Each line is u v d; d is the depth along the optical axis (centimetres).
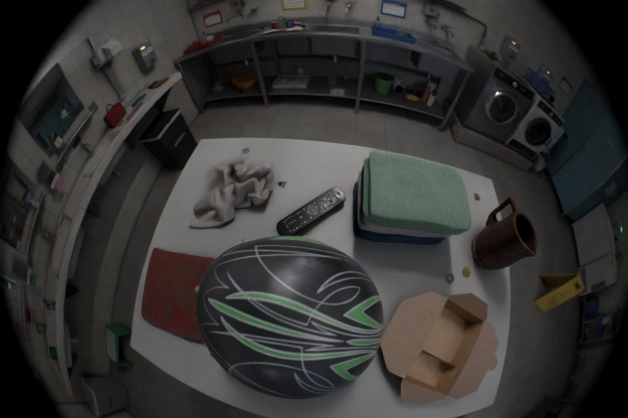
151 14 57.8
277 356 15.8
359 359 18.7
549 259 118.0
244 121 194.0
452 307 37.3
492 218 39.7
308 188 53.2
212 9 106.6
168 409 80.9
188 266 44.0
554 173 139.6
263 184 51.4
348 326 18.5
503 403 68.2
